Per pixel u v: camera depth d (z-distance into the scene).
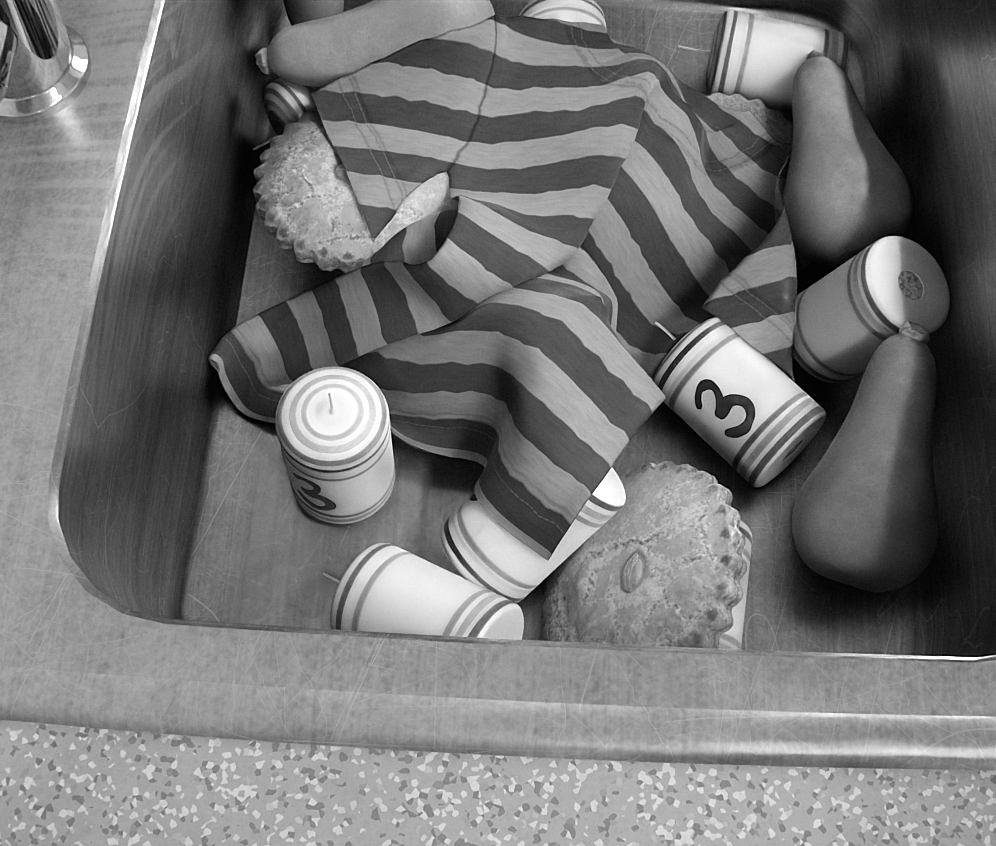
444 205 0.650
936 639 0.606
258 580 0.638
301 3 0.727
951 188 0.632
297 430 0.590
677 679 0.447
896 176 0.663
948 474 0.612
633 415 0.593
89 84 0.546
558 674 0.447
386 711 0.438
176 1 0.588
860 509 0.592
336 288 0.646
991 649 0.529
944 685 0.448
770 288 0.650
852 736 0.438
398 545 0.648
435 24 0.656
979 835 0.429
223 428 0.671
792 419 0.626
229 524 0.649
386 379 0.639
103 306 0.514
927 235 0.661
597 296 0.615
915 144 0.685
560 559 0.604
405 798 0.430
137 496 0.562
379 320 0.635
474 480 0.663
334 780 0.432
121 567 0.538
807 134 0.683
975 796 0.434
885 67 0.739
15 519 0.463
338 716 0.437
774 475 0.659
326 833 0.424
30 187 0.523
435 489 0.660
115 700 0.436
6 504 0.466
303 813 0.427
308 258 0.652
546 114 0.668
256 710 0.436
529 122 0.668
